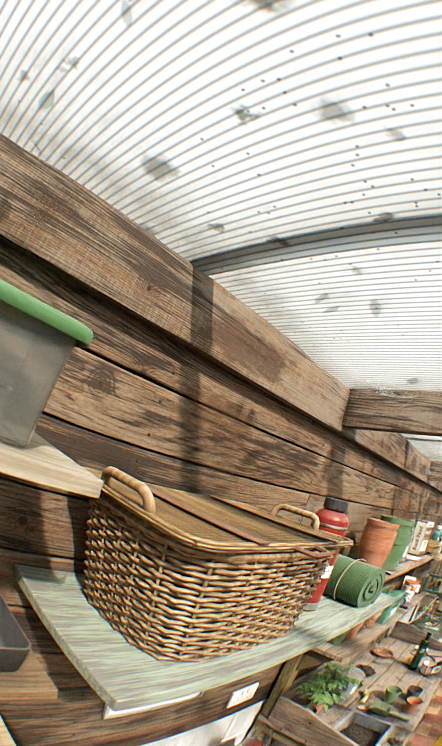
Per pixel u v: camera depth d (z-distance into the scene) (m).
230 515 0.597
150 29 0.231
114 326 0.608
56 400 0.541
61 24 0.214
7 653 0.264
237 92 0.306
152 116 0.356
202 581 0.390
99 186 0.506
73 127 0.379
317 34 0.215
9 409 0.482
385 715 1.082
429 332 0.691
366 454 1.397
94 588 0.462
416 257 0.493
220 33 0.232
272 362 0.868
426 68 0.212
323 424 1.099
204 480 0.788
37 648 0.489
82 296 0.558
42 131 0.385
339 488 1.256
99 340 0.590
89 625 0.400
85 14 0.205
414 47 0.195
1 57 0.244
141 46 0.253
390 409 1.060
